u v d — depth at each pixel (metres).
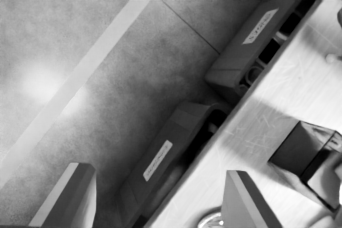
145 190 1.051
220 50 1.293
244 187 0.120
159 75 1.247
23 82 1.134
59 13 1.131
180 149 0.987
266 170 0.532
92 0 1.151
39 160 1.183
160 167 1.059
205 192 0.511
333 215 0.578
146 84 1.240
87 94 1.192
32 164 1.179
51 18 1.127
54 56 1.147
